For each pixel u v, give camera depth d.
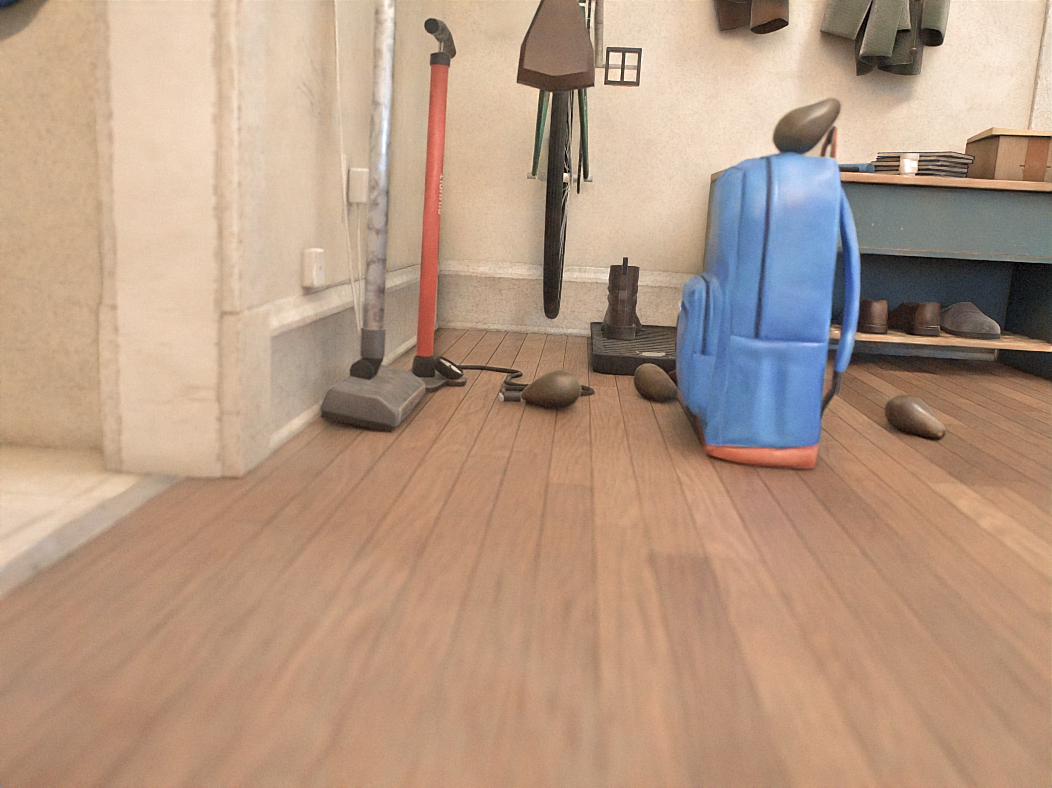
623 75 2.310
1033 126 2.457
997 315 2.541
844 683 0.685
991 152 2.225
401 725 0.598
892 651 0.742
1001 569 0.941
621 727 0.610
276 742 0.572
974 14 2.433
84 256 1.154
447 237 2.623
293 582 0.814
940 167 2.221
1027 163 2.183
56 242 1.153
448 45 1.721
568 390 1.579
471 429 1.426
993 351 2.580
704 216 2.570
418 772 0.549
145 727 0.580
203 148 1.031
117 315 1.073
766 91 2.499
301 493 1.066
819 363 1.266
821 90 2.491
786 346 1.263
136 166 1.039
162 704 0.608
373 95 1.396
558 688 0.656
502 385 1.807
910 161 2.159
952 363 2.478
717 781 0.556
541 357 2.194
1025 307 2.430
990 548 1.004
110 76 1.023
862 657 0.729
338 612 0.759
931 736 0.619
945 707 0.658
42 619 0.719
